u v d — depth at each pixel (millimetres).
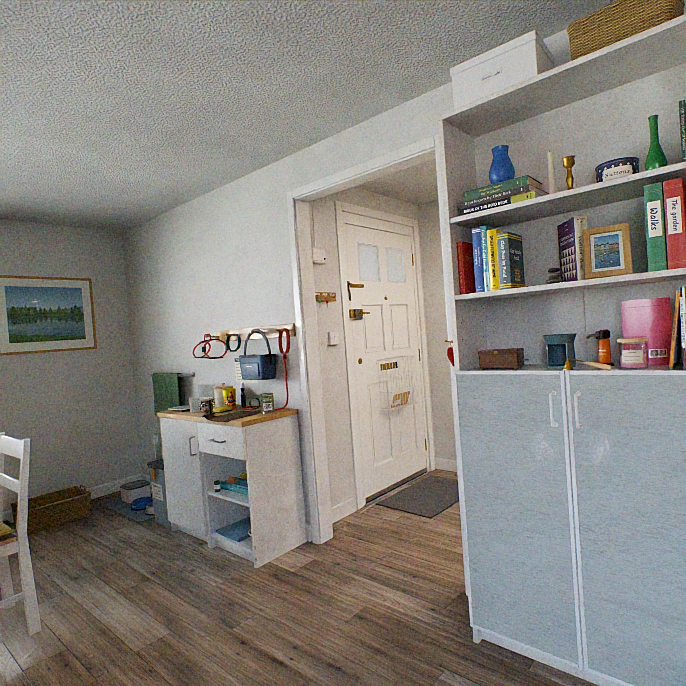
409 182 3366
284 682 1662
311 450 2722
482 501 1719
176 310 3649
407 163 2241
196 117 2167
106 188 3027
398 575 2327
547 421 1546
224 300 3219
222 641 1915
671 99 1500
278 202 2792
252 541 2512
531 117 1785
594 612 1489
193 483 2838
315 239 3038
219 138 2409
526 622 1638
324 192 2601
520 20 1639
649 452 1361
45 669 1824
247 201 2984
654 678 1390
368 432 3371
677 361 1450
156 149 2486
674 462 1323
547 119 1749
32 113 2024
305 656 1789
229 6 1465
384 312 3578
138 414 4201
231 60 1748
